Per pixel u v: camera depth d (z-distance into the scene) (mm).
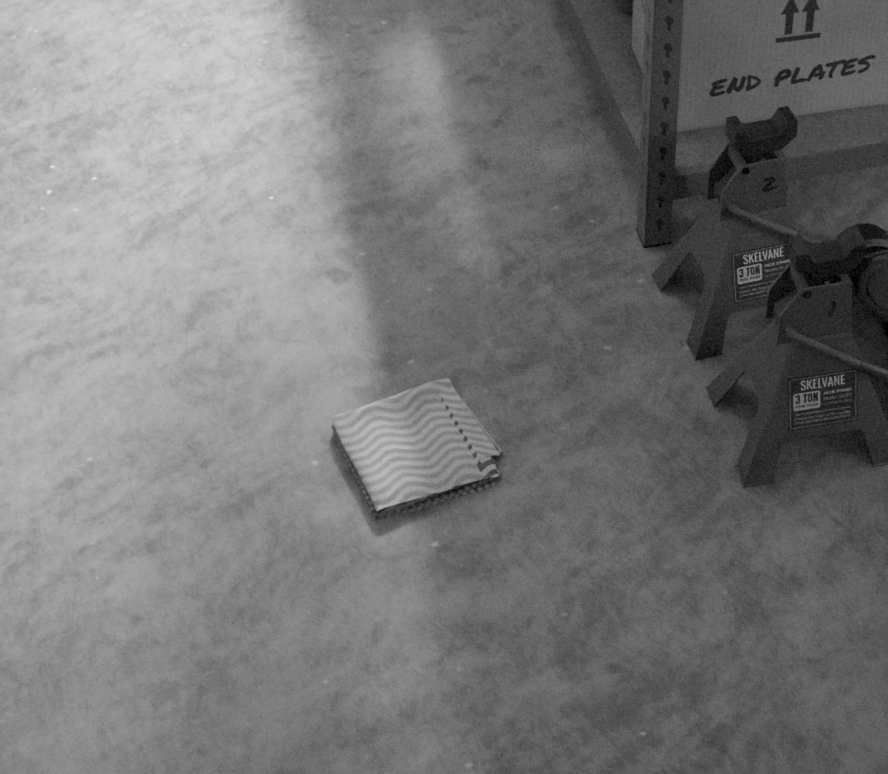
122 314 2371
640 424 2195
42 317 2374
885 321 2198
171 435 2217
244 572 2064
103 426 2232
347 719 1920
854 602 1996
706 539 2067
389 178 2540
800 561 2039
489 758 1878
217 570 2067
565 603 2013
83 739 1916
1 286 2420
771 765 1857
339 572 2058
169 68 2747
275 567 2067
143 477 2171
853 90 2385
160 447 2204
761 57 2322
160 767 1888
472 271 2398
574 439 2183
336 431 2187
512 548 2071
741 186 2167
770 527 2075
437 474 2124
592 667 1952
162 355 2315
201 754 1897
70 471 2183
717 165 2194
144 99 2695
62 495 2157
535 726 1903
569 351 2287
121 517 2129
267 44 2778
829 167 2385
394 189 2523
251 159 2584
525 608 2011
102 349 2327
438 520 2105
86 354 2322
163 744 1907
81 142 2630
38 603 2045
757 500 2104
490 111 2636
